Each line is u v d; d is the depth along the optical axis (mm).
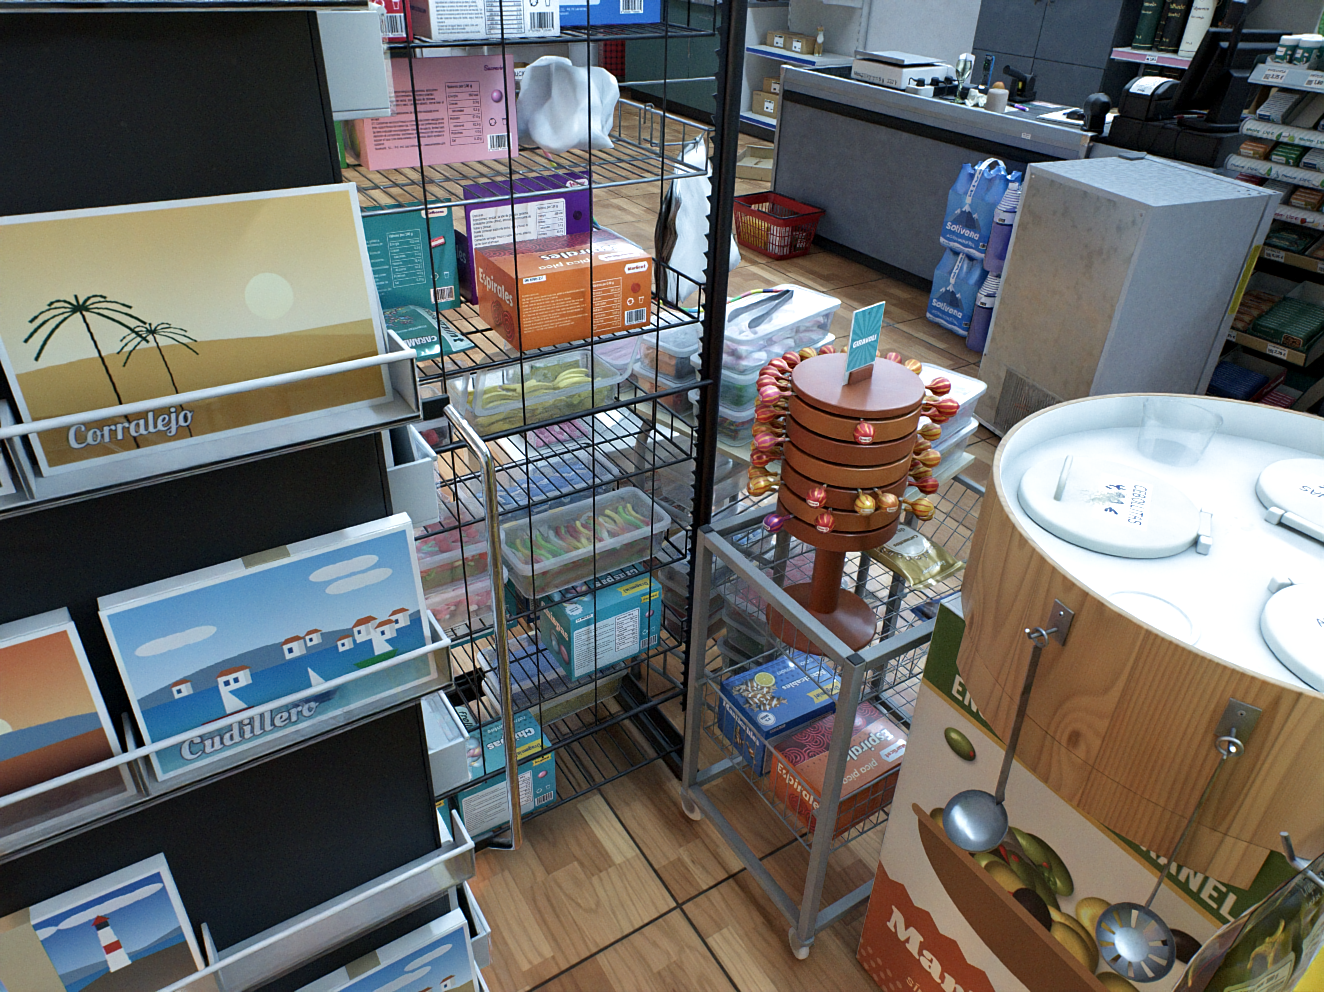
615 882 1657
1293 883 457
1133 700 871
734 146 1202
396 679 541
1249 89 3094
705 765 1888
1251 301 3011
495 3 991
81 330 385
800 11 6914
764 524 1248
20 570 423
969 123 3803
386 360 432
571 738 1589
